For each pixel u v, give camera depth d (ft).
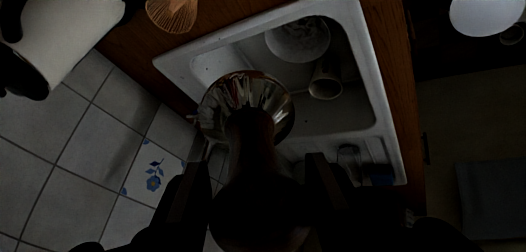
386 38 1.298
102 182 1.737
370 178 2.610
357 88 2.265
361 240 0.211
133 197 1.924
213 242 2.583
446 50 4.517
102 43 1.727
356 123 2.116
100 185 1.727
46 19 0.895
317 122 2.318
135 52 1.754
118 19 1.289
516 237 2.732
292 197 0.302
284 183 0.311
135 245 0.218
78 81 1.673
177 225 0.249
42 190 1.406
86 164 1.659
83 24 1.042
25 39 0.837
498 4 2.290
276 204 0.290
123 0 1.224
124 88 1.974
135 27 1.550
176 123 2.379
